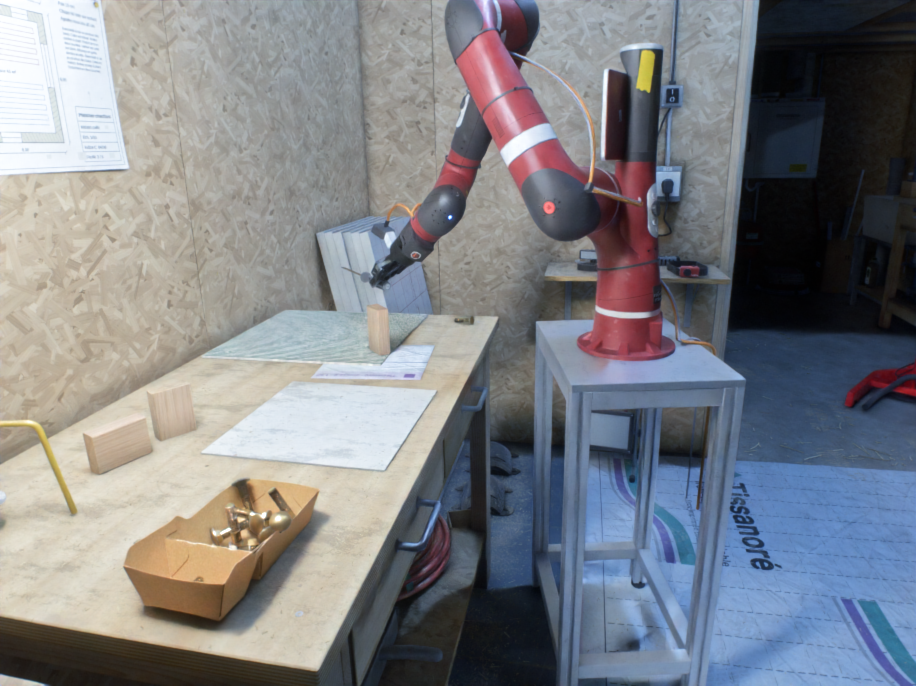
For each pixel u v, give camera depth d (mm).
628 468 2420
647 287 1241
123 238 1148
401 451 901
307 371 1244
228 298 1507
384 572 776
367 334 1475
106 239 1106
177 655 548
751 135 4877
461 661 1515
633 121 1174
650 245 1234
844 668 1448
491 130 1132
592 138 1122
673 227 2276
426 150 2376
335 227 2108
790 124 4798
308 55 1886
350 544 687
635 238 1230
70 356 1035
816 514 2078
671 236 2286
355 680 687
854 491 2203
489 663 1507
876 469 2357
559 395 2555
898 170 4953
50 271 988
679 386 1131
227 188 1484
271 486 749
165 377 1227
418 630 1355
